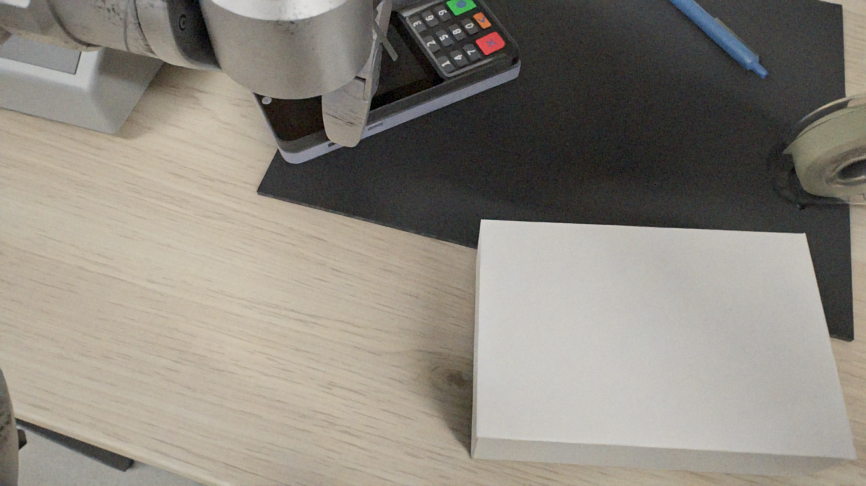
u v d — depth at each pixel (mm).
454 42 414
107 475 1182
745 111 412
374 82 331
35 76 368
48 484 1174
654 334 287
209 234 371
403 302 351
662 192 382
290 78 217
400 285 356
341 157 393
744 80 425
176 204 381
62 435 966
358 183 384
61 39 219
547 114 410
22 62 369
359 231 373
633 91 420
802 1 462
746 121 408
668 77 426
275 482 305
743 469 296
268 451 312
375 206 376
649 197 380
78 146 401
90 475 1182
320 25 201
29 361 334
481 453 297
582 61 433
